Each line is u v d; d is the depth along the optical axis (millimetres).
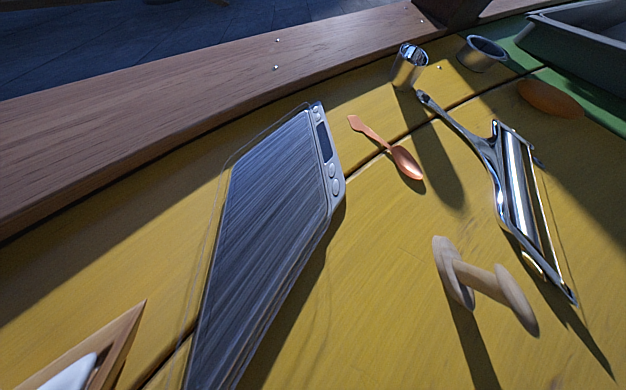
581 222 208
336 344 154
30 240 204
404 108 266
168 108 232
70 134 223
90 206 211
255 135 236
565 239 198
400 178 206
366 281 167
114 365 144
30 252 199
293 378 149
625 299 186
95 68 1359
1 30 1752
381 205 191
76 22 1828
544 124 272
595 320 176
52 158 209
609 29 430
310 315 159
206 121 219
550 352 164
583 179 233
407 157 218
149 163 246
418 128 248
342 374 150
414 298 165
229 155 222
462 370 154
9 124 241
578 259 192
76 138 219
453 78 318
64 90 267
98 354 145
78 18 1876
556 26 331
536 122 273
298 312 160
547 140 257
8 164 212
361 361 152
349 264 170
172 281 174
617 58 310
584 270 189
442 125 251
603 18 468
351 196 194
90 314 173
